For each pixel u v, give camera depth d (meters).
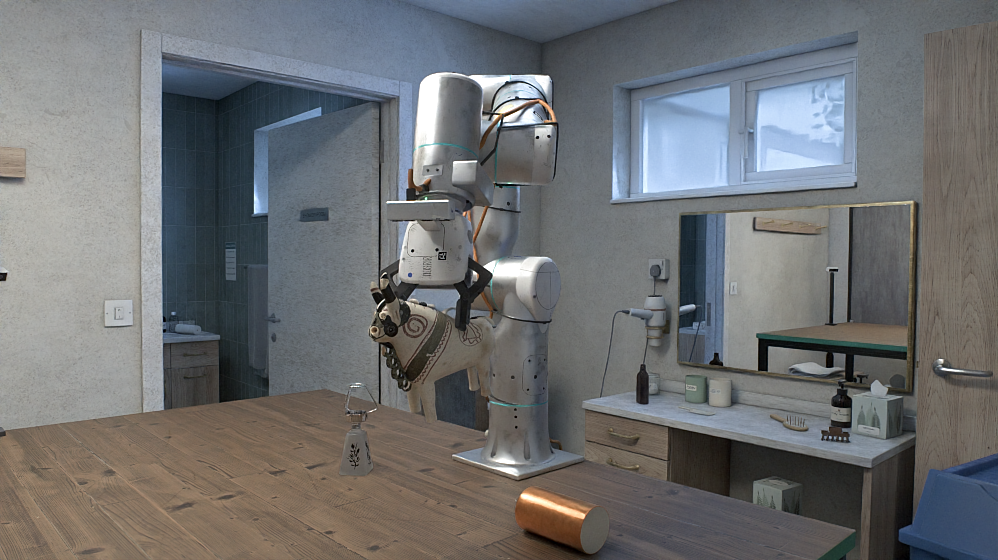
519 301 1.412
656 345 2.962
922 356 2.084
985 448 1.971
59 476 1.332
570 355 3.455
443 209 0.921
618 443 2.678
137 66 2.302
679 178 3.152
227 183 4.729
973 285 1.987
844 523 2.470
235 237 4.634
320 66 2.734
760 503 2.331
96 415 2.249
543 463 1.425
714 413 2.549
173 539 1.042
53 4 2.130
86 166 2.210
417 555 1.000
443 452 1.546
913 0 2.270
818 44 2.574
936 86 2.042
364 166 3.099
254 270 4.169
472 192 1.001
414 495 1.259
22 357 2.106
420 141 1.009
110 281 2.268
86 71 2.200
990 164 1.951
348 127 3.182
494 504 1.215
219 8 2.477
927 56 2.056
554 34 3.423
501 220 1.460
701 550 1.020
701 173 3.067
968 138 1.988
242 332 4.570
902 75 2.303
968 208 1.992
